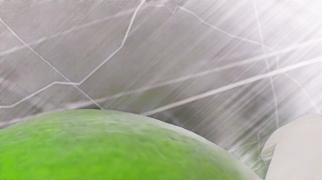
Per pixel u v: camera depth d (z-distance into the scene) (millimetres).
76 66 95
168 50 92
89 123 68
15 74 96
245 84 92
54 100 96
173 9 91
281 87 91
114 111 73
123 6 92
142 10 92
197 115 94
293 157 63
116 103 95
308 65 90
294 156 63
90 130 66
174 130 70
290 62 90
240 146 94
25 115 98
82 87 95
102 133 65
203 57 92
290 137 68
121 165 61
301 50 90
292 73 91
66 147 63
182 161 64
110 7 92
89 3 93
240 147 94
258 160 94
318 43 89
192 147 68
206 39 91
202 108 94
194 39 92
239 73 92
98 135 65
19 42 95
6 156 63
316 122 67
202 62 92
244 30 90
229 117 93
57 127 67
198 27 91
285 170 62
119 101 95
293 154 64
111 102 95
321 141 62
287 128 72
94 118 69
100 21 93
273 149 70
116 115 71
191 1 90
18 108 98
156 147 65
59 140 64
